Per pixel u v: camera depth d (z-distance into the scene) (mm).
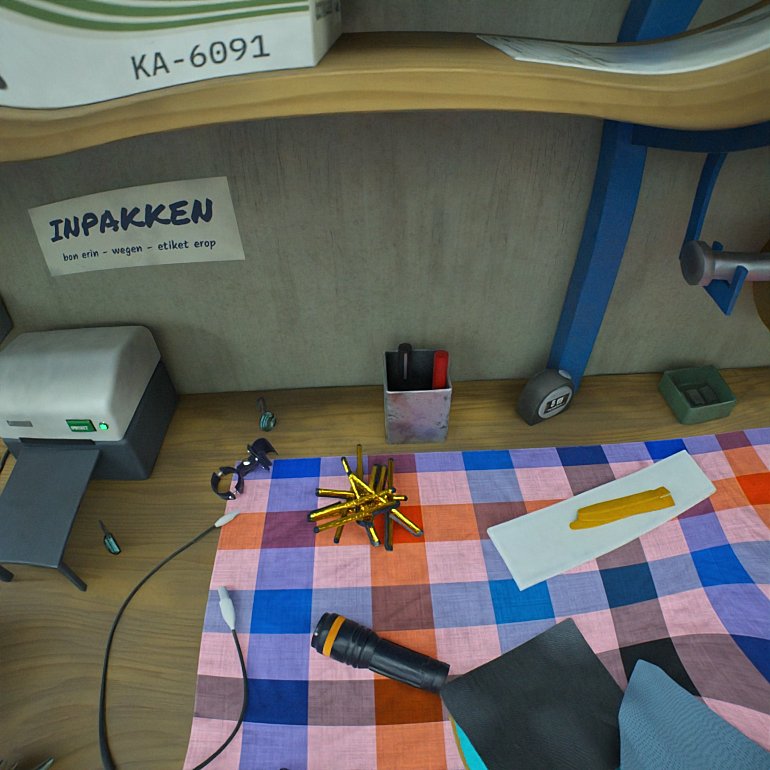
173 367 686
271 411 681
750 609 437
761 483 545
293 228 546
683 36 346
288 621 466
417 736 378
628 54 289
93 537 537
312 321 637
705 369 670
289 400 696
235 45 198
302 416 672
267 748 370
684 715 376
